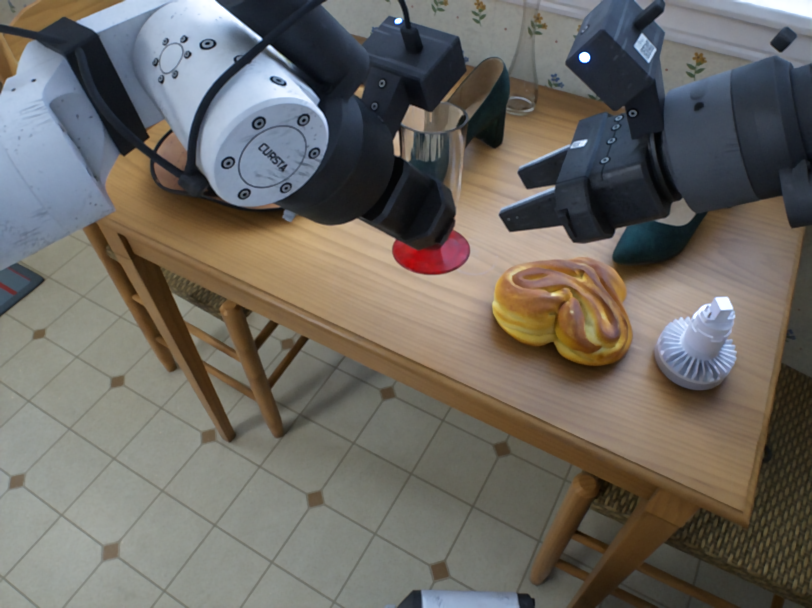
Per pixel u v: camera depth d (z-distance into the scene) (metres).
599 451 0.564
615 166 0.404
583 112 0.934
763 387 0.606
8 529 1.241
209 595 1.160
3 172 0.257
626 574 0.782
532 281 0.636
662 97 0.392
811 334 1.115
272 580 1.179
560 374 0.618
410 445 1.370
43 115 0.265
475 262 0.723
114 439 1.380
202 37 0.288
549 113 0.932
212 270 0.719
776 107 0.340
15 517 1.258
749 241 0.745
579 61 0.360
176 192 0.758
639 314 0.669
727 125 0.357
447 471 1.328
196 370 1.151
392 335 0.652
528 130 0.902
